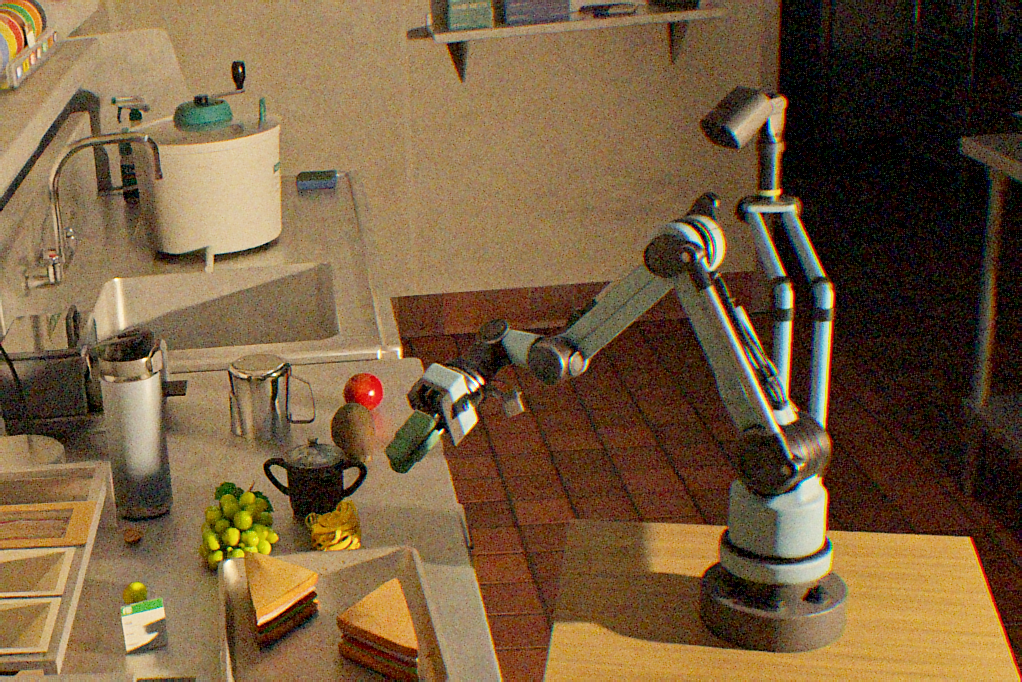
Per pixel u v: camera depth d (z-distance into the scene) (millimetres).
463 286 5199
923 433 3999
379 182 5115
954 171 5869
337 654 1644
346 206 3514
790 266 5472
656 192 4973
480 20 4710
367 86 5003
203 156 3130
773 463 1580
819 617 1610
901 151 6828
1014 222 5621
